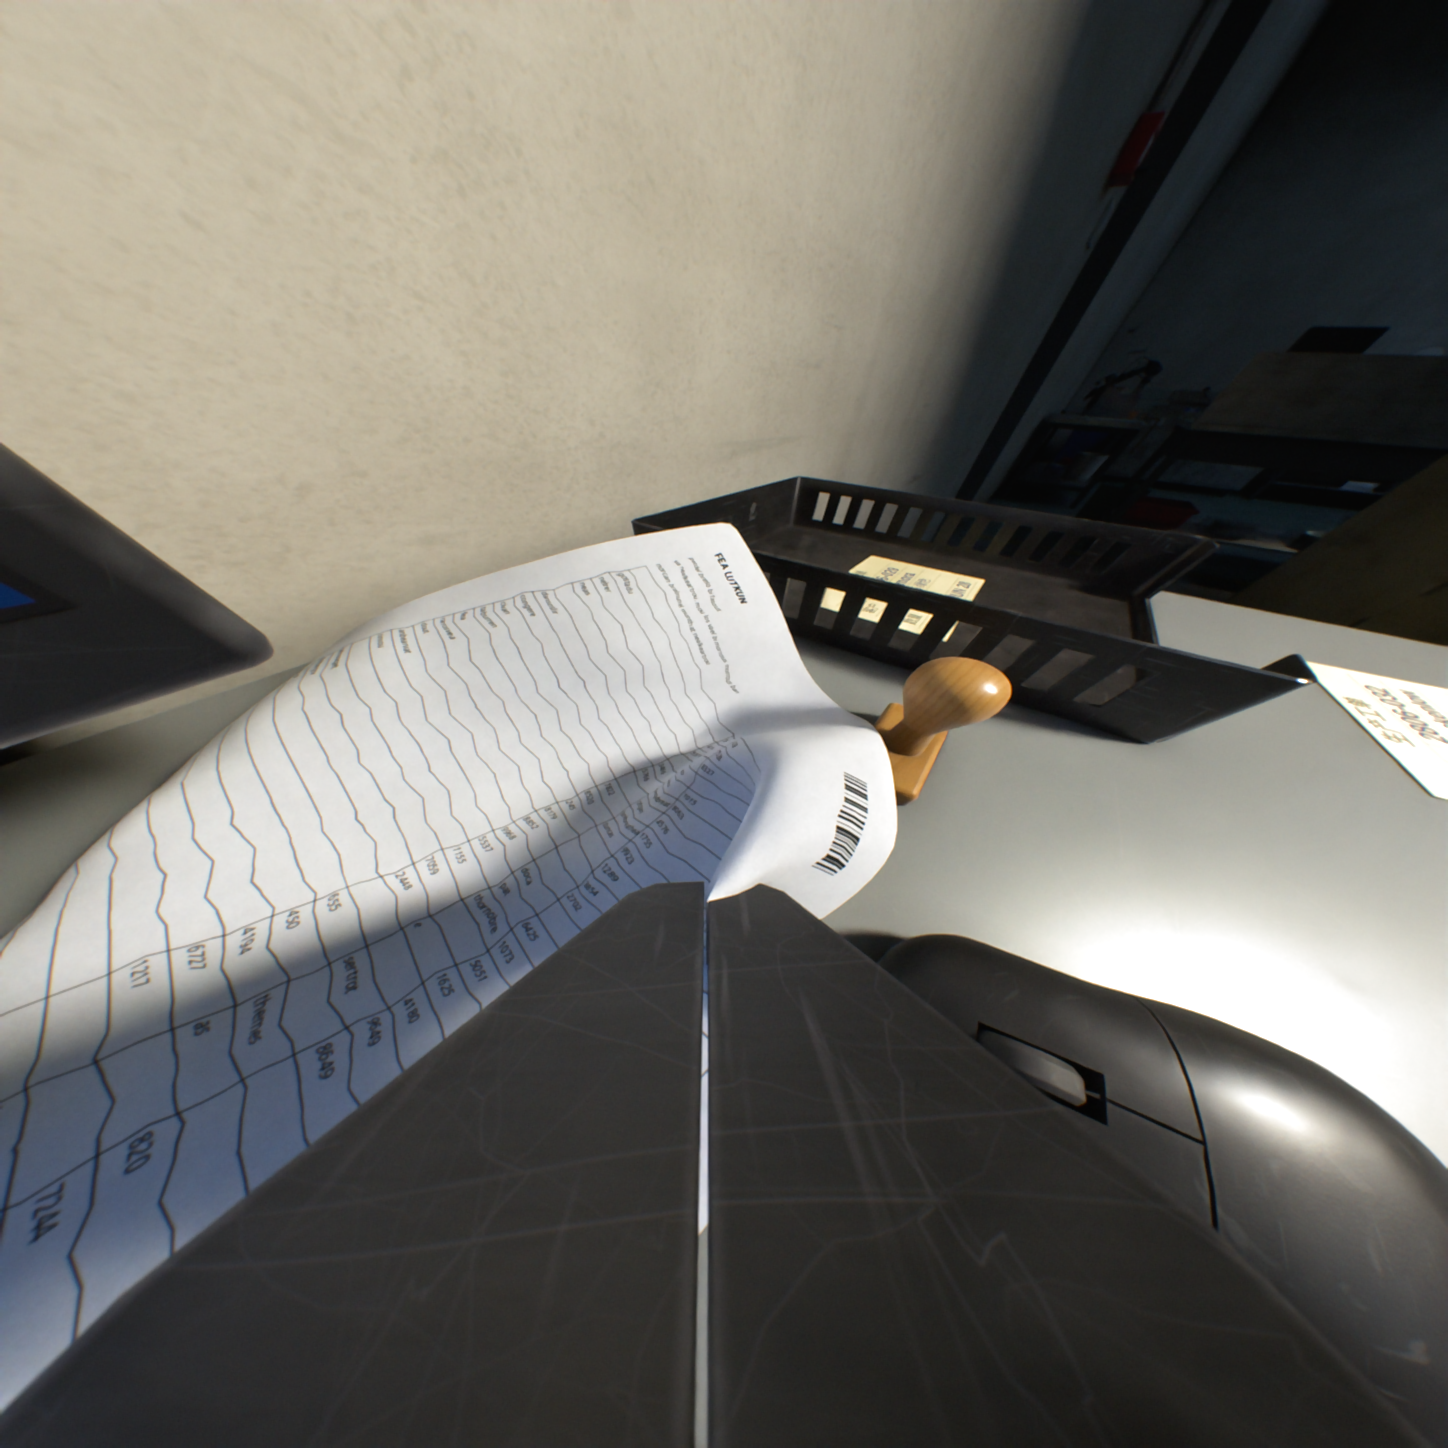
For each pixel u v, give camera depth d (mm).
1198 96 1336
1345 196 3113
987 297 747
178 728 174
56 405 135
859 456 698
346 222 159
